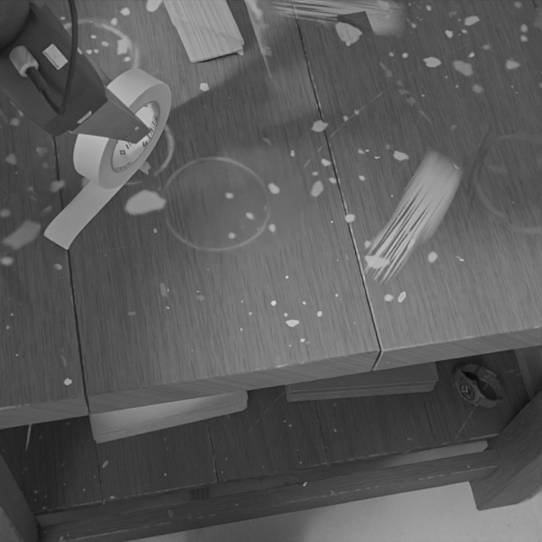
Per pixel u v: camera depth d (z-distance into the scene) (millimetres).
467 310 757
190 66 835
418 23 875
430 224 787
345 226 780
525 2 896
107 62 830
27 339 719
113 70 827
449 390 1480
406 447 1437
